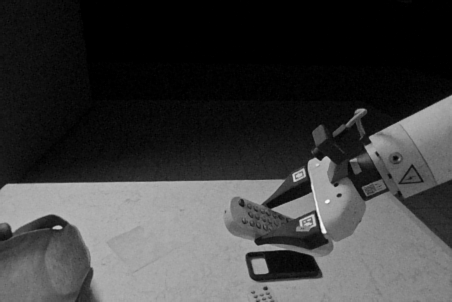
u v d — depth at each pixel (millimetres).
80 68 4191
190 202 1032
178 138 3639
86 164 2981
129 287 712
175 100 5102
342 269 782
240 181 1167
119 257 795
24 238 771
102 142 3467
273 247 848
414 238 900
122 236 868
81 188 1088
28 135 2842
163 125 4019
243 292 710
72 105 3899
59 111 3514
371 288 731
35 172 2810
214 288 718
